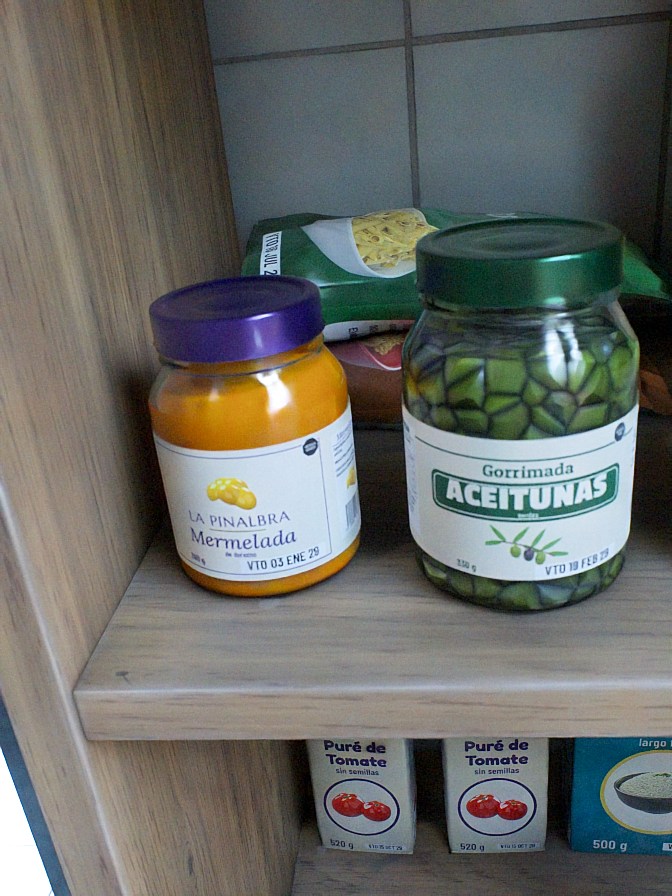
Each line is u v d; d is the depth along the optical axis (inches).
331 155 20.05
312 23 18.83
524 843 24.05
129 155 13.40
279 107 19.67
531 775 22.85
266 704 10.18
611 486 10.27
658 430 15.53
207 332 10.16
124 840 11.89
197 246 17.16
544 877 23.48
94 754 11.01
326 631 10.99
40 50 10.39
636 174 19.68
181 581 12.38
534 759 22.59
